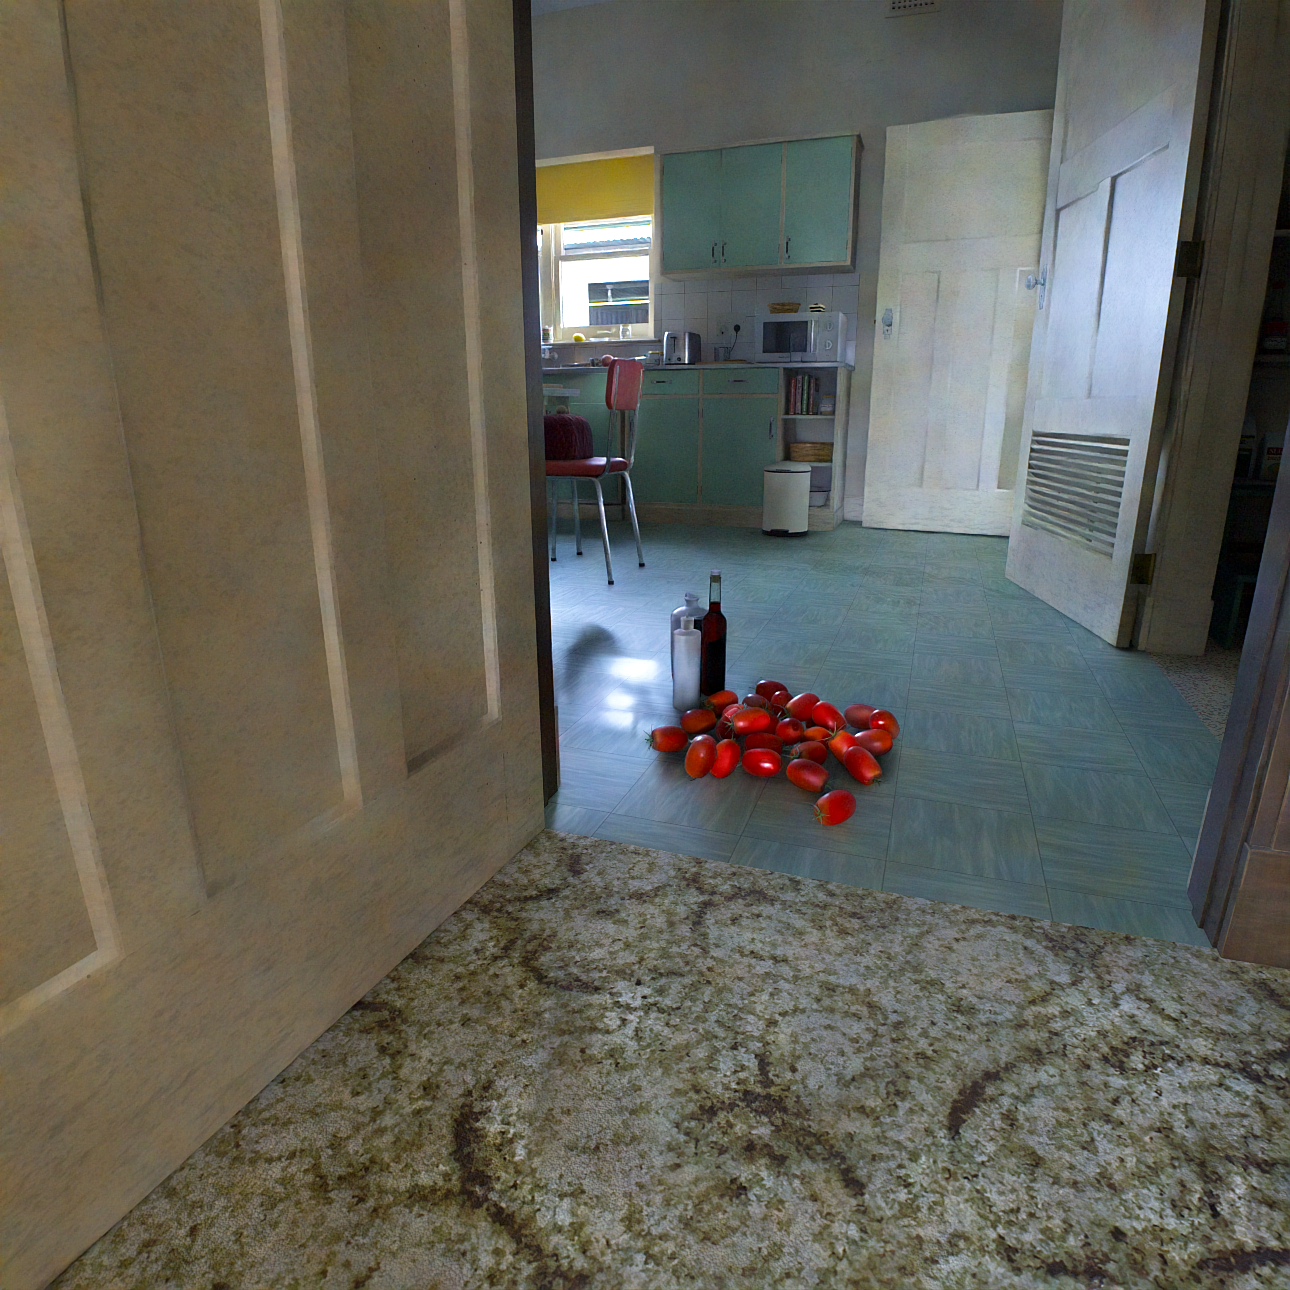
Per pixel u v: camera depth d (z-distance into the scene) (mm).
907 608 2748
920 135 3910
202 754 706
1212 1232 643
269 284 714
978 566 3470
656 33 4509
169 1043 686
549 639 1360
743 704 1779
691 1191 697
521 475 1124
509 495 1101
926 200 3989
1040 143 3723
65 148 527
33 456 536
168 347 632
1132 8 2182
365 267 821
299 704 807
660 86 4583
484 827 1135
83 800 597
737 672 2094
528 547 1163
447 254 940
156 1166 682
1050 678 2034
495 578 1092
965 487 4280
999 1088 801
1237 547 2784
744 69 4408
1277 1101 769
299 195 717
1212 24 1813
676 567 3460
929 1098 791
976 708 1834
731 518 4627
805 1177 709
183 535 665
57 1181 598
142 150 589
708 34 4419
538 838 1291
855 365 4643
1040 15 3870
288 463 760
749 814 1364
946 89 4104
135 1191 664
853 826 1322
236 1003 752
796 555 3730
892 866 1204
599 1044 867
